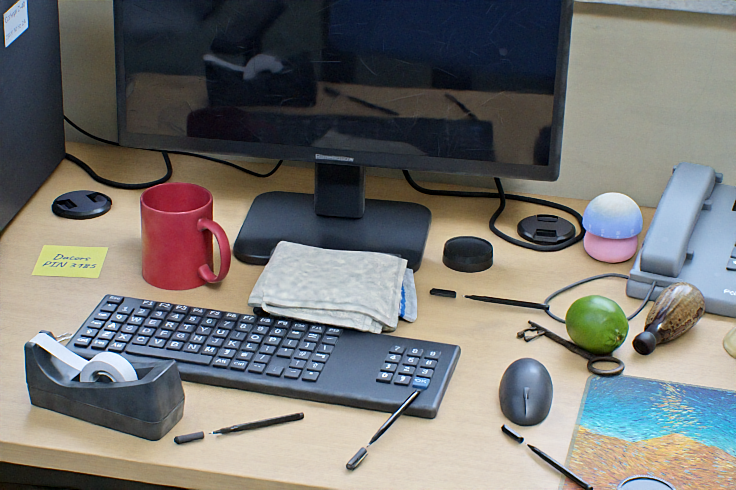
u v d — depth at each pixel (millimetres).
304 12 2075
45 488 2586
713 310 2060
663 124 2274
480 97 2091
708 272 2088
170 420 1813
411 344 1957
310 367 1902
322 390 1870
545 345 1992
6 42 2117
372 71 2095
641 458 1796
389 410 1858
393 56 2084
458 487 1748
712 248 2117
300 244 2076
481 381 1922
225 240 2042
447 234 2225
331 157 2150
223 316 2000
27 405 1857
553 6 2032
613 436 1829
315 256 2055
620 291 2107
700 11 2177
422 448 1806
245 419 1844
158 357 1916
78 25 2381
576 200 2320
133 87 2146
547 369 1947
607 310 1948
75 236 2194
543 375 1876
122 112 2162
